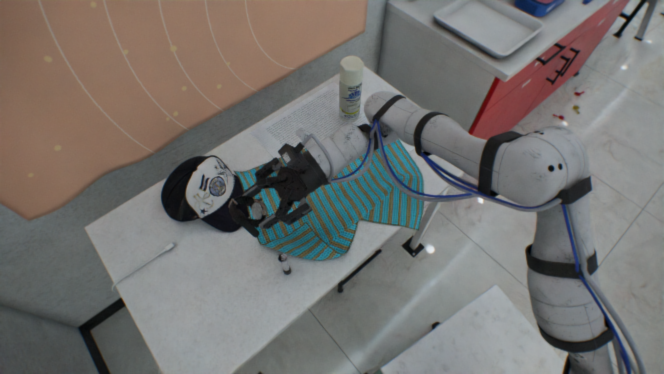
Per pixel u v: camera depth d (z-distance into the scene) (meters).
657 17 2.641
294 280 0.859
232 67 1.012
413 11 1.347
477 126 1.411
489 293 0.951
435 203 1.297
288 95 1.367
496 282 1.604
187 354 0.775
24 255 1.042
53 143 0.824
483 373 0.851
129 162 0.988
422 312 1.538
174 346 0.783
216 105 1.065
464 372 0.852
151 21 0.783
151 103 0.913
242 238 0.918
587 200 0.477
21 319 1.144
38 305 1.212
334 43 1.236
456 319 0.916
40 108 0.758
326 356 1.449
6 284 1.066
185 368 0.760
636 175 1.901
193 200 0.856
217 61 0.965
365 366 1.429
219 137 1.267
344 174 1.015
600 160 1.954
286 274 0.864
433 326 1.473
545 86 1.823
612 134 2.050
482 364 0.861
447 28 1.280
